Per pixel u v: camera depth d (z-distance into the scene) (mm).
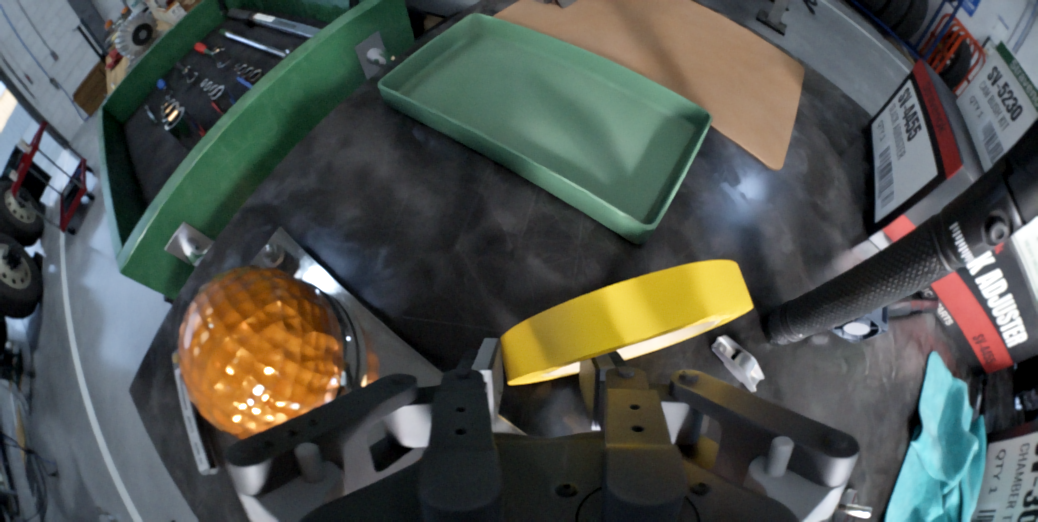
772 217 230
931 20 1553
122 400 1069
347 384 163
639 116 262
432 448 57
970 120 111
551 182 226
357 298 205
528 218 235
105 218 1531
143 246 268
